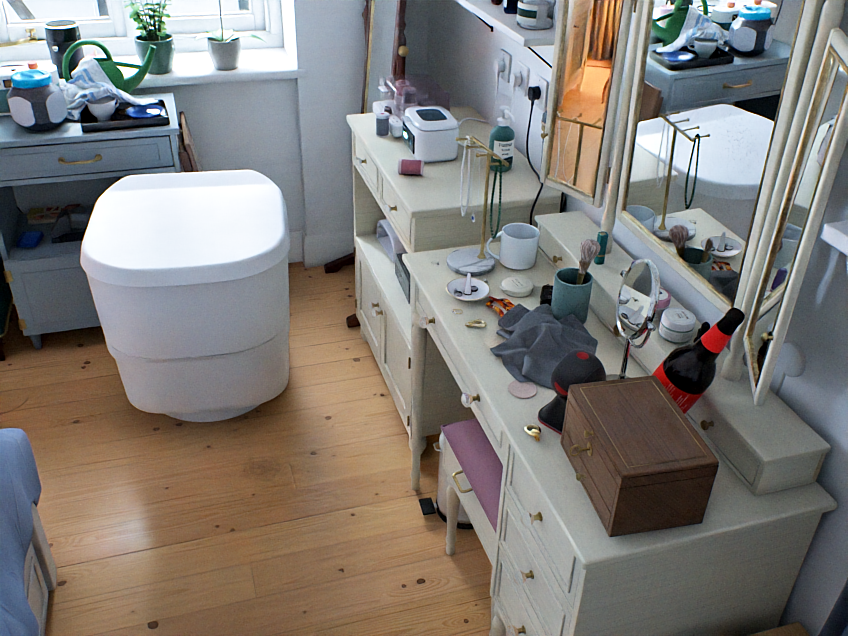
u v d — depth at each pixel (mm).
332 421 2660
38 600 1921
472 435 1929
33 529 1961
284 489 2399
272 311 2350
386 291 2532
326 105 3167
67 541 2215
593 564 1238
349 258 3450
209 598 2073
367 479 2443
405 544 2238
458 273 1945
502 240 1963
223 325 2274
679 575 1357
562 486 1365
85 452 2507
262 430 2614
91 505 2326
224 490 2389
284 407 2713
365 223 2819
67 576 2118
